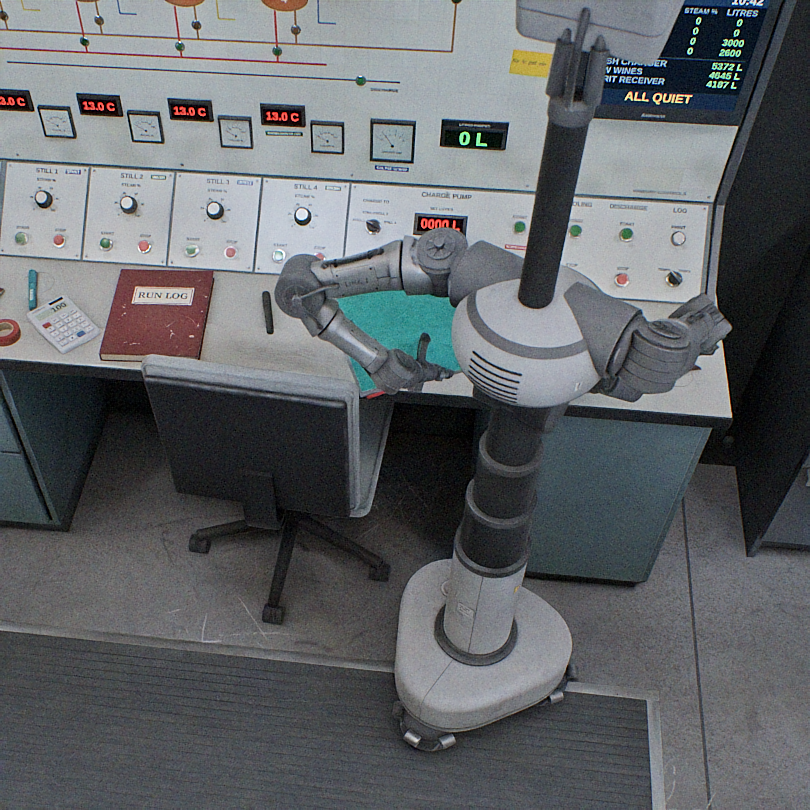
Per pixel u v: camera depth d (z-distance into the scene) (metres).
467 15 1.969
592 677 2.565
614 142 2.140
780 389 2.621
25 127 2.300
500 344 1.521
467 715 2.258
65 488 2.777
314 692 2.554
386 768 2.435
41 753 2.476
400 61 2.060
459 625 2.225
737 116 2.036
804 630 2.629
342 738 2.480
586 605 2.687
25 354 2.193
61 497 2.753
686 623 2.649
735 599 2.688
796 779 2.399
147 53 2.118
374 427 2.453
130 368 2.165
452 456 2.992
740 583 2.716
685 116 2.051
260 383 1.962
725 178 2.164
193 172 2.340
